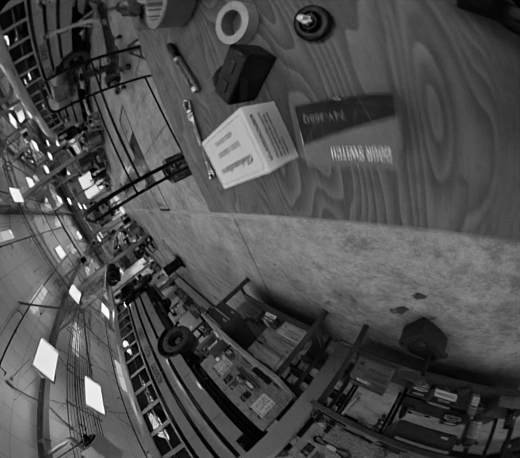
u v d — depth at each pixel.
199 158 0.413
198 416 2.823
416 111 0.118
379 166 0.135
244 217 2.039
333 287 1.666
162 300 10.180
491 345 0.625
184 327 5.339
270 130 0.211
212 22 0.175
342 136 0.143
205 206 2.573
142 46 0.294
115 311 7.377
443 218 0.149
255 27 0.151
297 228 1.572
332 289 1.692
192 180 2.413
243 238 2.333
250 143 0.206
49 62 1.832
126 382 3.843
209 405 3.026
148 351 4.779
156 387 3.595
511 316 0.471
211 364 2.516
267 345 5.191
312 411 1.554
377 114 0.112
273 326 2.424
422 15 0.053
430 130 0.118
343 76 0.144
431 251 0.849
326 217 0.269
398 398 1.585
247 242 2.311
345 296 1.614
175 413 2.927
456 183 0.122
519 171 0.061
